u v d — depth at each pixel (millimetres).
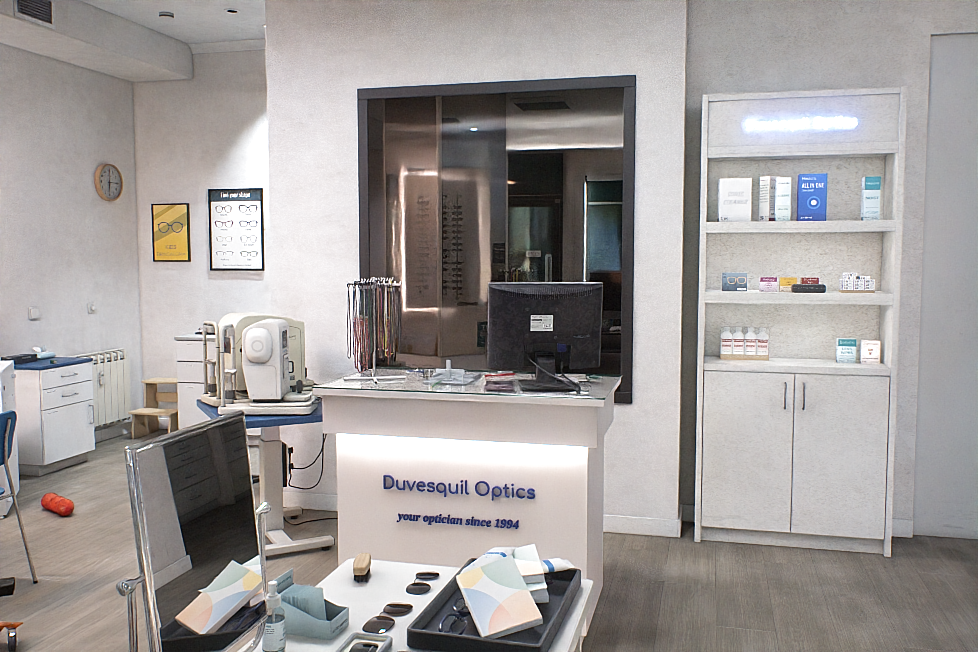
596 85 4617
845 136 4308
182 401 7028
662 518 4718
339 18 4956
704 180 4476
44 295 6499
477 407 3294
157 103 7400
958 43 4506
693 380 4917
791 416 4457
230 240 7317
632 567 4246
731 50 4737
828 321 4698
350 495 3494
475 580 1476
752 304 4788
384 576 1678
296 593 1439
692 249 4866
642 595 3897
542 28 4680
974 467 4637
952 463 4662
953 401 4638
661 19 4526
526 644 1319
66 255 6713
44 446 5958
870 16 4557
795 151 4360
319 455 4798
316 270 5106
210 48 7221
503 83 4737
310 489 5221
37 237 6421
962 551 4471
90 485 5758
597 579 3609
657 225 4609
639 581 4064
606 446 4763
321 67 5005
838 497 4430
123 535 4733
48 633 3510
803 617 3661
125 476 5990
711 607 3765
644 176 4607
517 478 3318
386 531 3467
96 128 7012
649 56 4555
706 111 4448
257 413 4306
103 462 6393
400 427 3377
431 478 3404
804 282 4515
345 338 5093
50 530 4820
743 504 4548
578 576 1601
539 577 1508
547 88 4681
